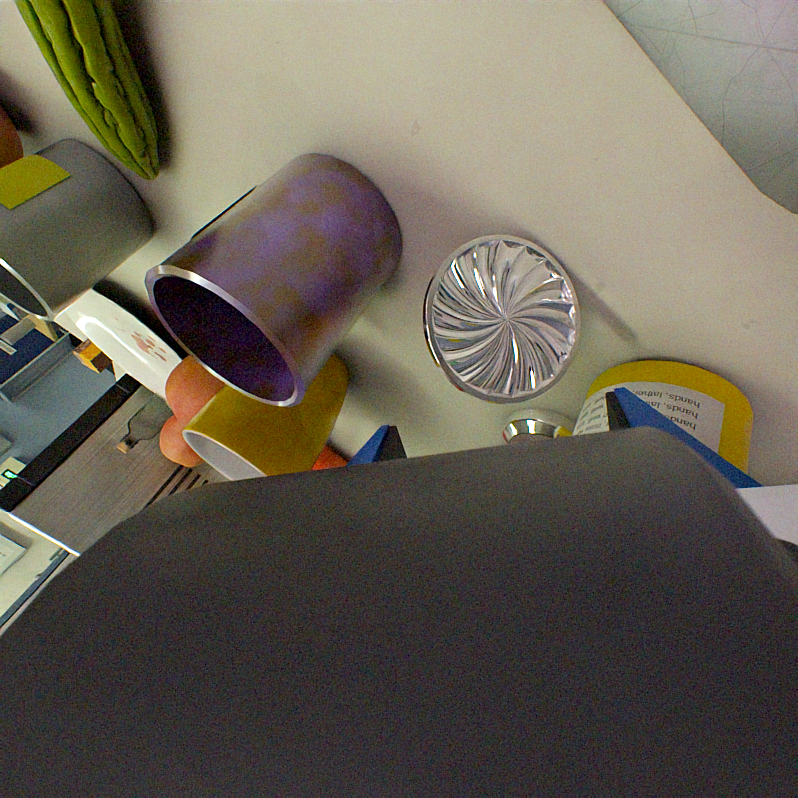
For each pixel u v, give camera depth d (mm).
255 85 201
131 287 439
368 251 203
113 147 236
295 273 175
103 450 714
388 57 165
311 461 317
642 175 154
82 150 292
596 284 193
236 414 287
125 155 242
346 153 205
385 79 171
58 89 270
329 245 187
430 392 321
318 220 187
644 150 148
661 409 185
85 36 189
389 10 154
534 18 137
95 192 289
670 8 121
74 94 212
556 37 137
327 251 186
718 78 127
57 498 672
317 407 314
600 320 206
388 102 177
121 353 588
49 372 4073
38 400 4011
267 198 189
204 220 297
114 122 223
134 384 760
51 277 277
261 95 203
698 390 188
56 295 285
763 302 166
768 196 142
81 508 682
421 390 325
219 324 229
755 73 123
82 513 680
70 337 4251
